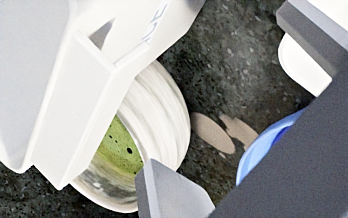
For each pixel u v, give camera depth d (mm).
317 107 94
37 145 304
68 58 243
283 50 269
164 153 406
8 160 340
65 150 287
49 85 260
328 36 125
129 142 456
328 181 84
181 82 449
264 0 360
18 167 333
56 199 585
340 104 90
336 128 88
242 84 410
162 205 146
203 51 417
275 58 379
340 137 86
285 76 382
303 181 88
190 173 503
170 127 407
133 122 387
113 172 483
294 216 85
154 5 296
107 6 242
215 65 417
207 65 422
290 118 354
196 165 492
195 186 173
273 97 398
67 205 585
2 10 386
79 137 272
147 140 392
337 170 83
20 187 583
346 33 120
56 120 277
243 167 404
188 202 159
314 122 93
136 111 390
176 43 430
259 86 401
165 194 153
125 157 471
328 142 88
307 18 138
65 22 396
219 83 424
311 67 278
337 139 87
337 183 82
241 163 397
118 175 481
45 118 283
